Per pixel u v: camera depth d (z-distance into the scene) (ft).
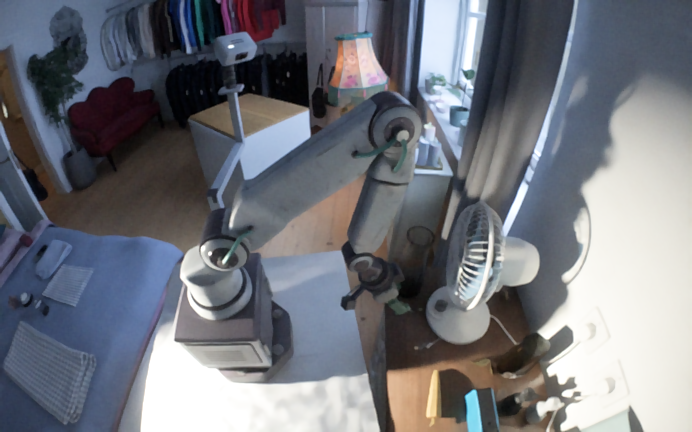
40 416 1.640
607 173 1.393
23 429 1.345
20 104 5.875
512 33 1.687
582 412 1.225
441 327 2.170
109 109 10.061
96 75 9.346
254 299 1.640
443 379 1.878
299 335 2.177
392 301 1.854
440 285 2.575
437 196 4.917
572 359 1.532
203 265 1.363
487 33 1.979
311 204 1.264
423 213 5.184
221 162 6.460
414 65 8.258
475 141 2.618
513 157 2.120
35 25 5.053
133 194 8.455
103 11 8.450
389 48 7.764
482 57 2.132
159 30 9.028
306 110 6.619
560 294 1.858
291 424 1.617
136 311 3.321
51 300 3.032
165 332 2.101
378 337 3.422
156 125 13.377
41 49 5.803
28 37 4.947
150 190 8.605
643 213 1.061
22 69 5.173
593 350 1.311
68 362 2.287
